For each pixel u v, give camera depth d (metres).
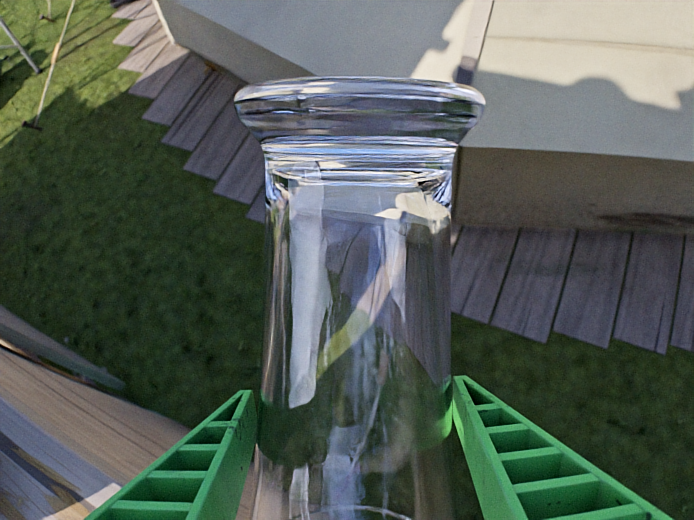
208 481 0.105
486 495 0.109
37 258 1.408
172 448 0.119
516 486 0.095
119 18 1.947
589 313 1.116
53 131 1.667
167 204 1.431
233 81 1.635
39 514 0.212
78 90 1.755
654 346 1.056
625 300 1.118
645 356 1.053
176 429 0.842
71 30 1.973
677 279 1.121
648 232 1.189
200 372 1.178
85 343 1.253
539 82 0.755
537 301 1.148
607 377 1.046
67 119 1.685
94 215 1.452
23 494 0.218
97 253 1.384
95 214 1.453
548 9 0.719
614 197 1.064
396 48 0.832
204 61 1.707
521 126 0.780
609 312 1.110
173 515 0.095
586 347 1.084
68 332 1.275
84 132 1.635
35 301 1.336
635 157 0.931
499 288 1.177
